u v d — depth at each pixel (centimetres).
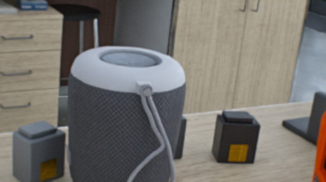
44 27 243.3
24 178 48.2
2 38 235.6
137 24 309.9
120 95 41.0
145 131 42.3
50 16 242.9
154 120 42.2
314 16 709.2
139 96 41.1
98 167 43.4
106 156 42.8
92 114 42.0
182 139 56.1
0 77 241.1
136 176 43.6
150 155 42.4
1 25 233.5
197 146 60.3
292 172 56.4
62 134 49.1
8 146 55.3
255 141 56.4
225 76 299.6
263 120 69.6
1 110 246.5
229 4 285.0
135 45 313.8
